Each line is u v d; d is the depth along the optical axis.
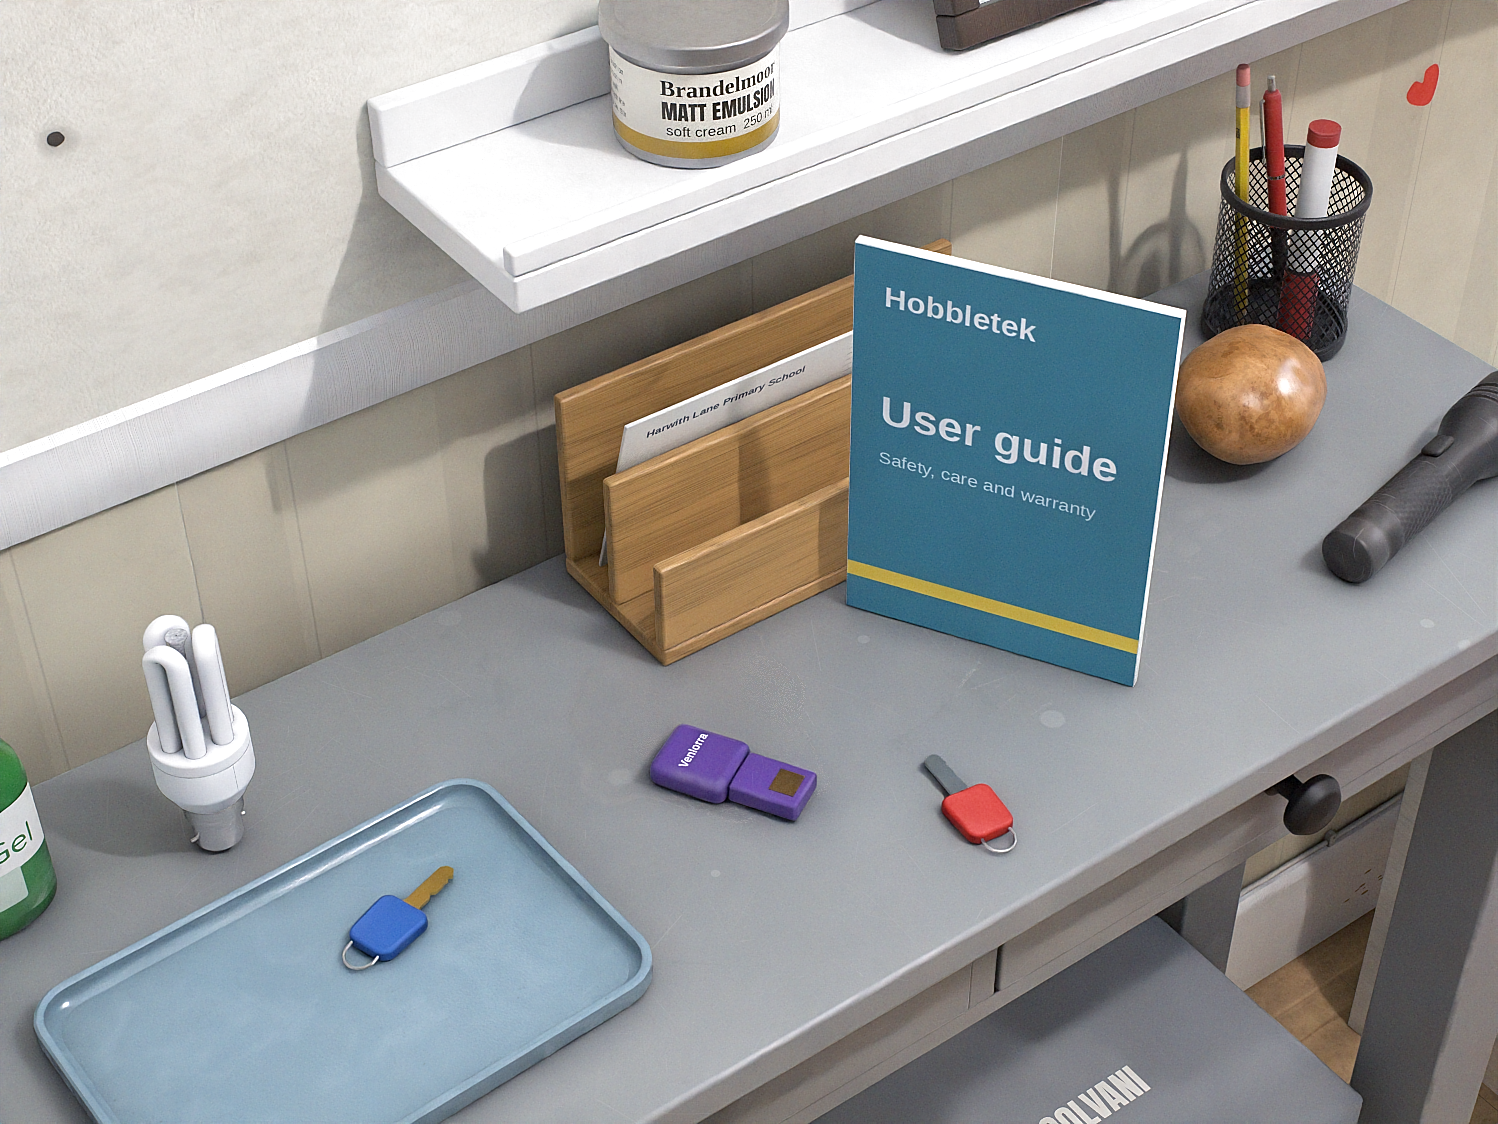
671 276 1.148
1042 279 0.988
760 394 1.119
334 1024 0.941
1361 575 1.146
